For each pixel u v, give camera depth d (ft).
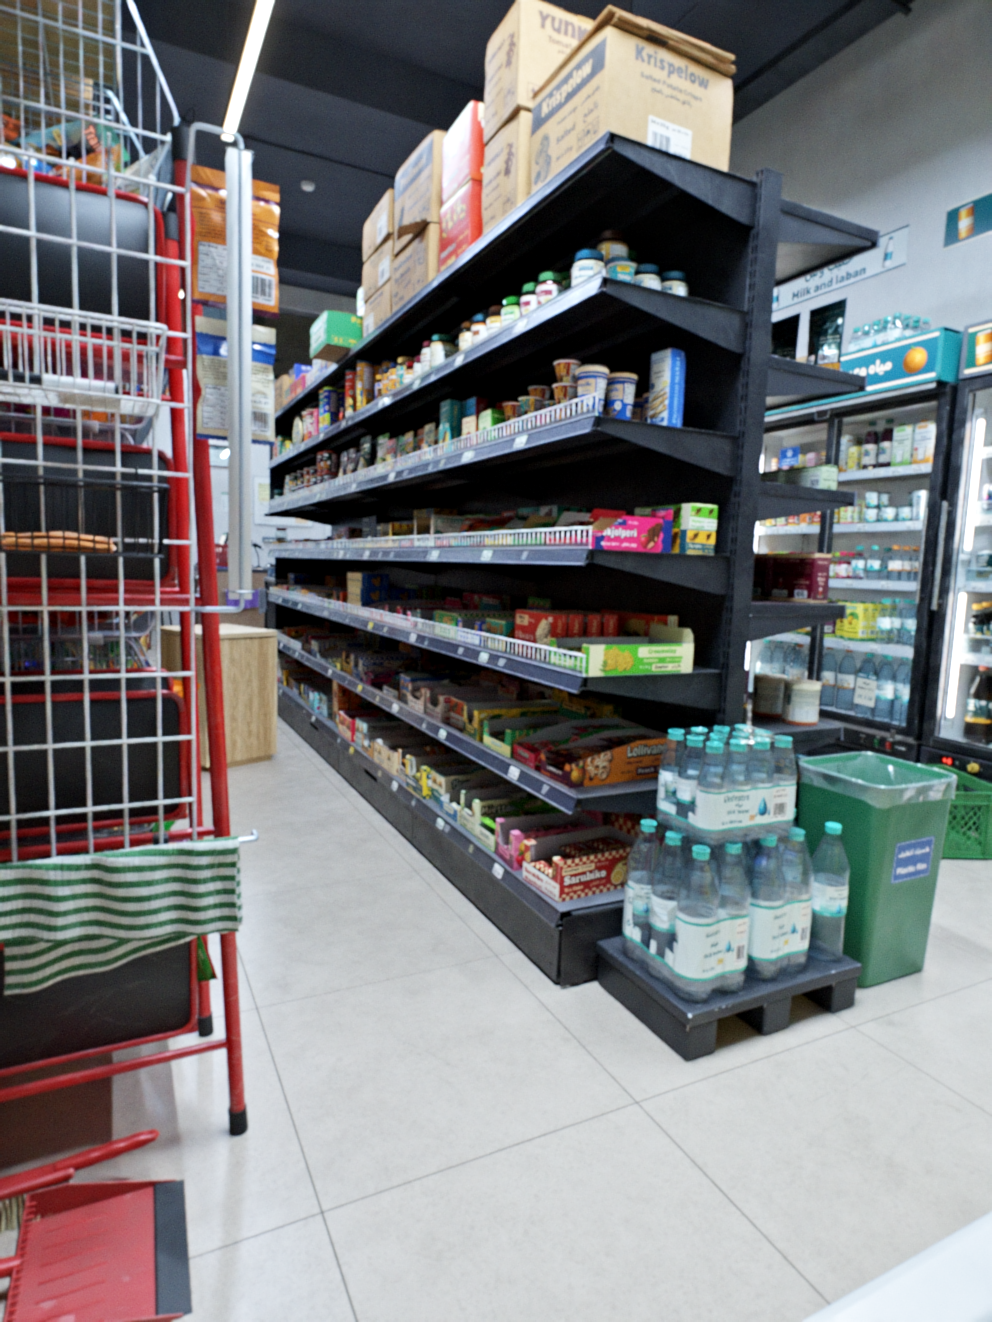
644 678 6.105
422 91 15.781
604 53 5.541
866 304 13.796
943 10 12.425
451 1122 4.544
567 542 6.003
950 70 12.344
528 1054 5.205
